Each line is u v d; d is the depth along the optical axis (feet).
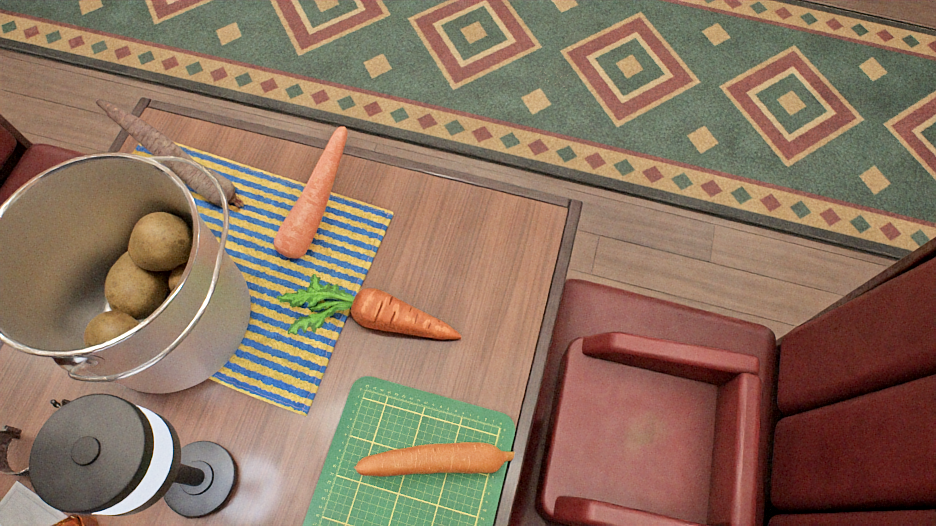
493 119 6.266
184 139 3.200
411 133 6.184
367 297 2.653
